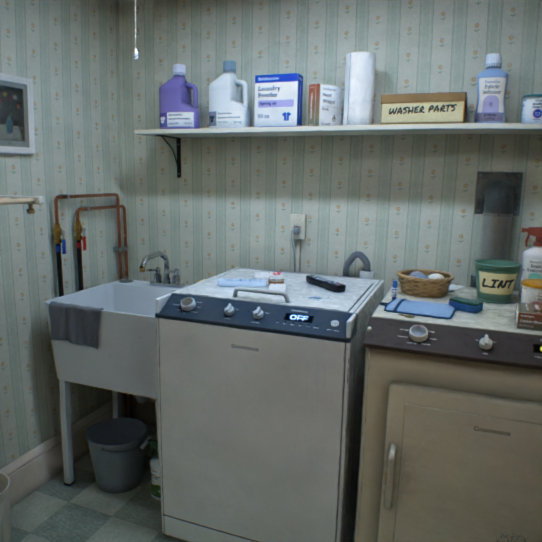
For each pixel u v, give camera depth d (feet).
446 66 6.631
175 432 5.981
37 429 7.335
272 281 6.441
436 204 6.974
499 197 6.313
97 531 6.474
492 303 5.803
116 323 6.442
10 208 6.580
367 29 6.903
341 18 6.999
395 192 7.141
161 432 6.061
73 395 8.020
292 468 5.494
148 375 6.448
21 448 7.061
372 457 5.225
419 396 4.790
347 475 5.532
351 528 6.176
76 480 7.582
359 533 5.430
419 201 7.047
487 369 4.667
